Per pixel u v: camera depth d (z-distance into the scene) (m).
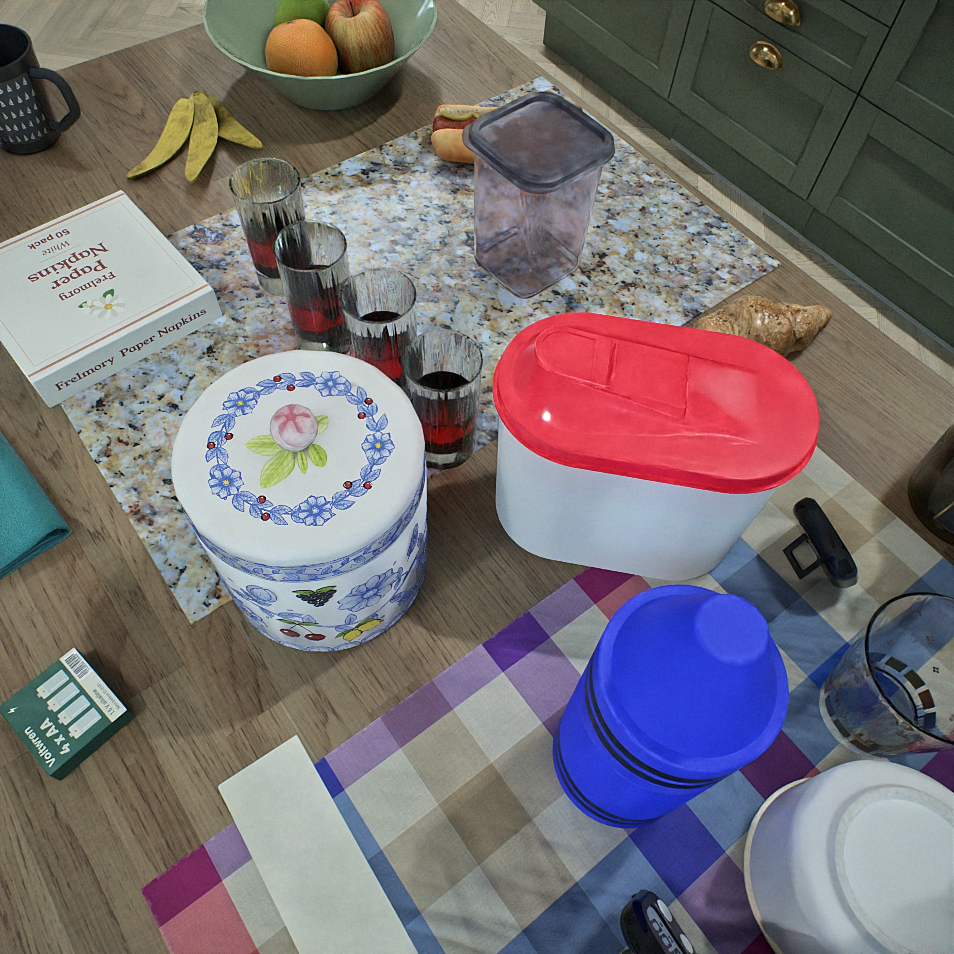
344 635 0.536
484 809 0.510
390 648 0.564
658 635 0.343
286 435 0.437
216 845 0.494
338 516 0.438
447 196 0.815
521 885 0.488
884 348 0.730
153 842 0.494
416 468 0.458
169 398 0.669
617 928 0.478
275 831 0.499
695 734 0.342
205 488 0.443
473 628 0.574
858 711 0.490
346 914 0.476
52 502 0.616
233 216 0.788
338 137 0.861
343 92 0.833
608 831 0.506
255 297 0.733
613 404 0.468
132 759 0.519
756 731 0.352
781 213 2.141
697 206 0.821
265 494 0.443
